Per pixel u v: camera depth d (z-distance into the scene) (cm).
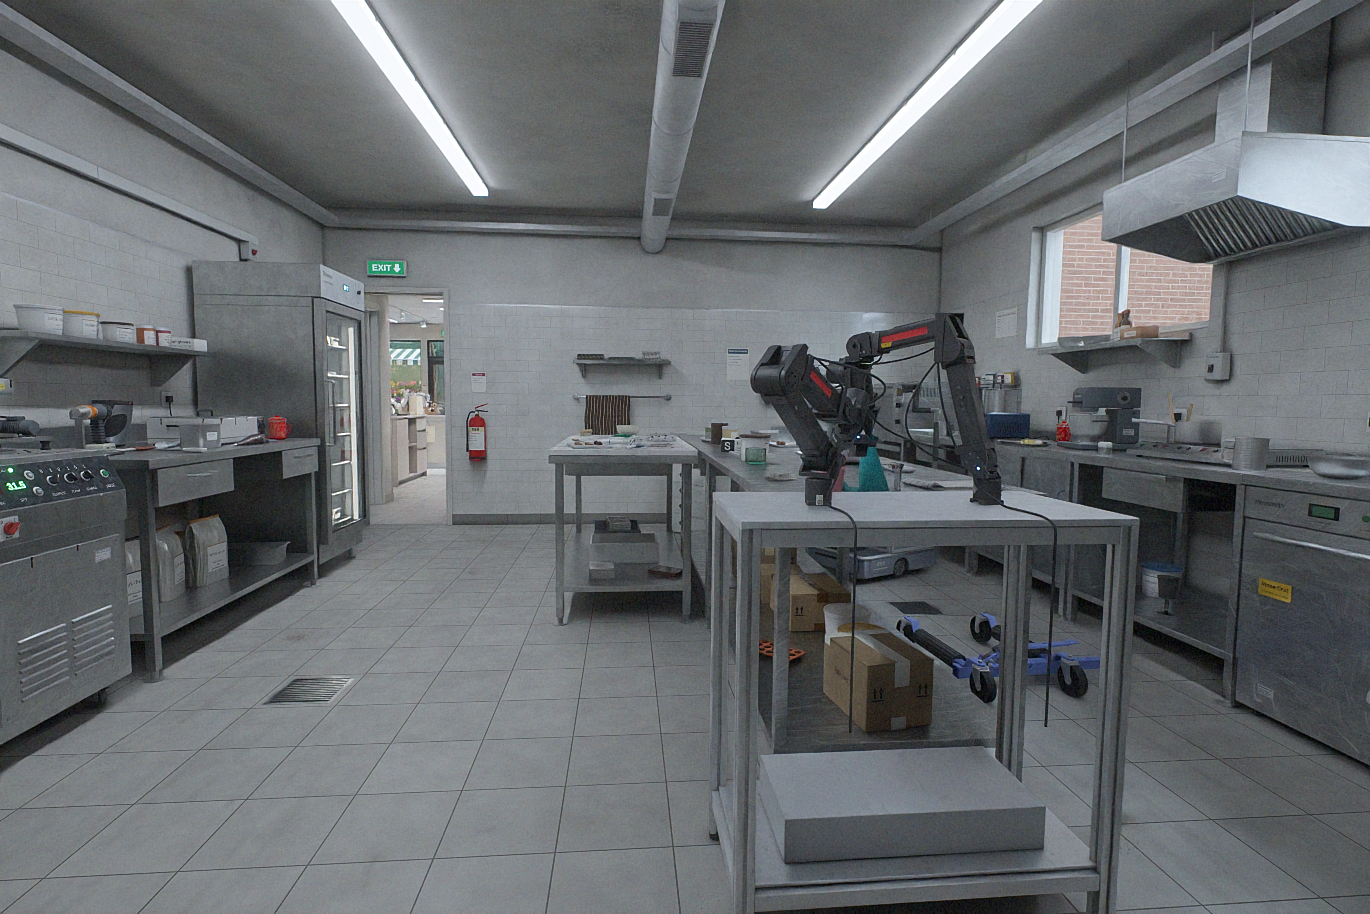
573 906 154.4
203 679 276.4
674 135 345.2
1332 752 226.6
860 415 162.3
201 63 338.8
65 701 226.9
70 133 323.6
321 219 564.0
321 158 471.6
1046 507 153.8
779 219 617.5
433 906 154.0
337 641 321.0
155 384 378.5
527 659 301.0
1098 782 146.8
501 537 566.9
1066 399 460.6
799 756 172.2
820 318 638.1
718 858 171.1
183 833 178.8
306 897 156.4
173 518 397.3
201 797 195.0
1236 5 281.4
